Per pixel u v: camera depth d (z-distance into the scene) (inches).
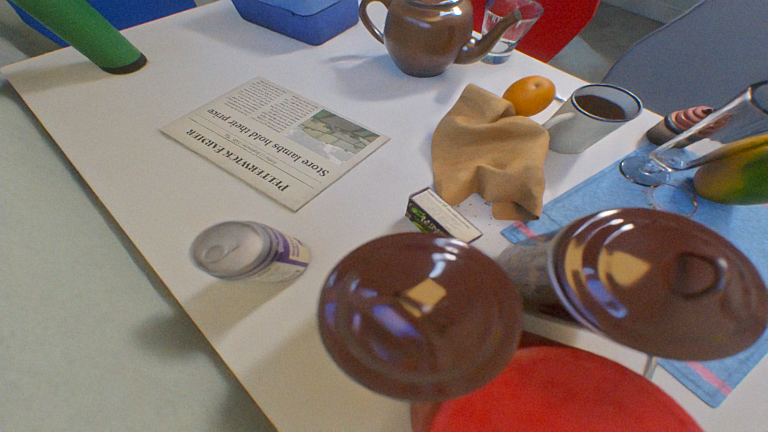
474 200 12.97
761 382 9.62
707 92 23.43
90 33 14.45
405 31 13.65
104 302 9.02
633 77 25.61
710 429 9.00
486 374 5.28
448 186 11.76
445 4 12.67
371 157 14.12
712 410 9.24
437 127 13.97
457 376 5.22
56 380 6.23
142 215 12.48
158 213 12.54
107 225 12.82
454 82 16.85
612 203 12.86
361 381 5.23
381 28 19.47
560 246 6.58
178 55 17.89
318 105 15.53
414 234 6.64
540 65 17.67
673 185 13.04
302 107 15.44
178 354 9.48
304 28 17.08
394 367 5.12
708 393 9.40
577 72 59.80
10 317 6.62
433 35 13.50
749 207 12.81
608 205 12.81
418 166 13.87
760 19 18.99
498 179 11.35
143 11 28.88
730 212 12.68
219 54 17.97
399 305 5.42
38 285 7.83
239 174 13.30
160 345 9.24
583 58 62.09
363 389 9.45
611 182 13.39
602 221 6.71
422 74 16.43
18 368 5.91
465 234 9.20
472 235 9.18
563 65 60.88
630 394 6.56
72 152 14.13
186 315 11.56
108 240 11.93
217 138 14.34
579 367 6.82
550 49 29.47
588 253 6.29
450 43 14.03
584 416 6.36
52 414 5.69
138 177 13.44
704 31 20.83
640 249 6.02
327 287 6.03
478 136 12.72
